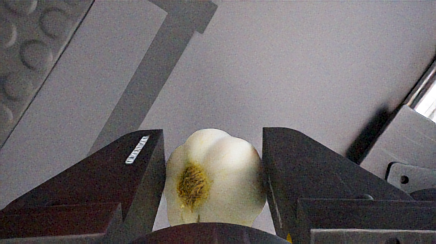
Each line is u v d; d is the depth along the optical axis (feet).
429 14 0.850
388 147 0.804
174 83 0.879
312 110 0.882
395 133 0.799
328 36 0.859
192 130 0.894
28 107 0.891
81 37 0.869
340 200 0.298
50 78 0.883
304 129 0.889
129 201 0.342
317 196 0.346
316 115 0.884
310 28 0.858
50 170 0.912
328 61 0.867
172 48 0.868
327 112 0.882
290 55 0.866
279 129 0.519
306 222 0.274
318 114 0.883
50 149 0.905
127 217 0.323
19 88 0.878
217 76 0.875
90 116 0.893
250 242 0.204
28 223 0.278
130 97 0.885
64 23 0.857
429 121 0.795
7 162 0.911
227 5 0.854
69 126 0.897
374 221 0.271
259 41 0.863
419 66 0.865
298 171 0.394
